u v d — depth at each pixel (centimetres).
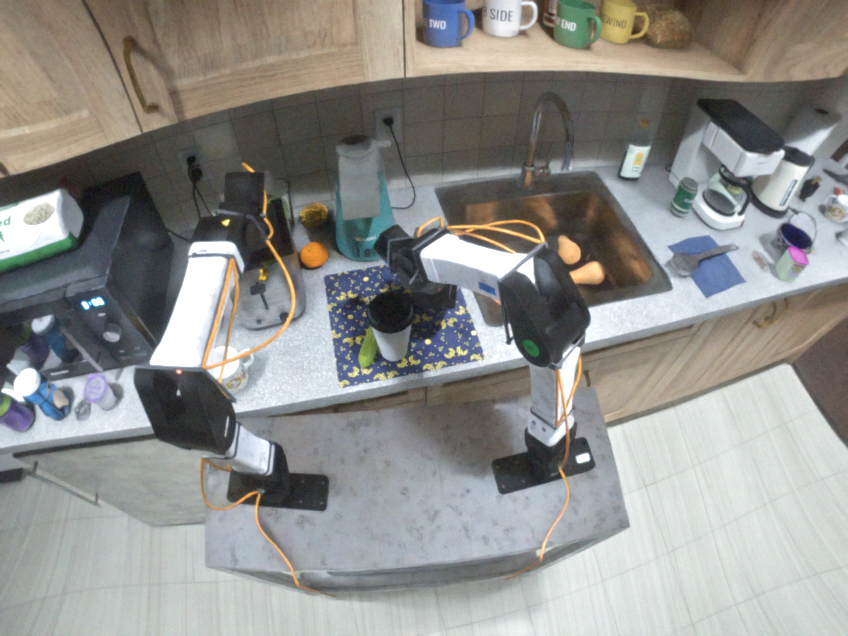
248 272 93.1
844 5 75.5
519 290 55.7
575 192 135.0
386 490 85.2
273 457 73.7
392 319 90.9
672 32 84.1
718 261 119.2
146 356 99.4
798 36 78.0
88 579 146.0
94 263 82.4
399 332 91.4
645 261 119.1
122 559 152.0
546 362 58.7
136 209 97.7
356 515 82.3
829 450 171.4
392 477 86.6
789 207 130.3
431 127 120.7
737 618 135.6
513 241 145.6
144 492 125.5
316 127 113.0
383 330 90.0
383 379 99.7
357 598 149.8
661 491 168.6
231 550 77.4
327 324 108.1
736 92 123.3
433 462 88.3
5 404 83.1
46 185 99.7
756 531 153.5
